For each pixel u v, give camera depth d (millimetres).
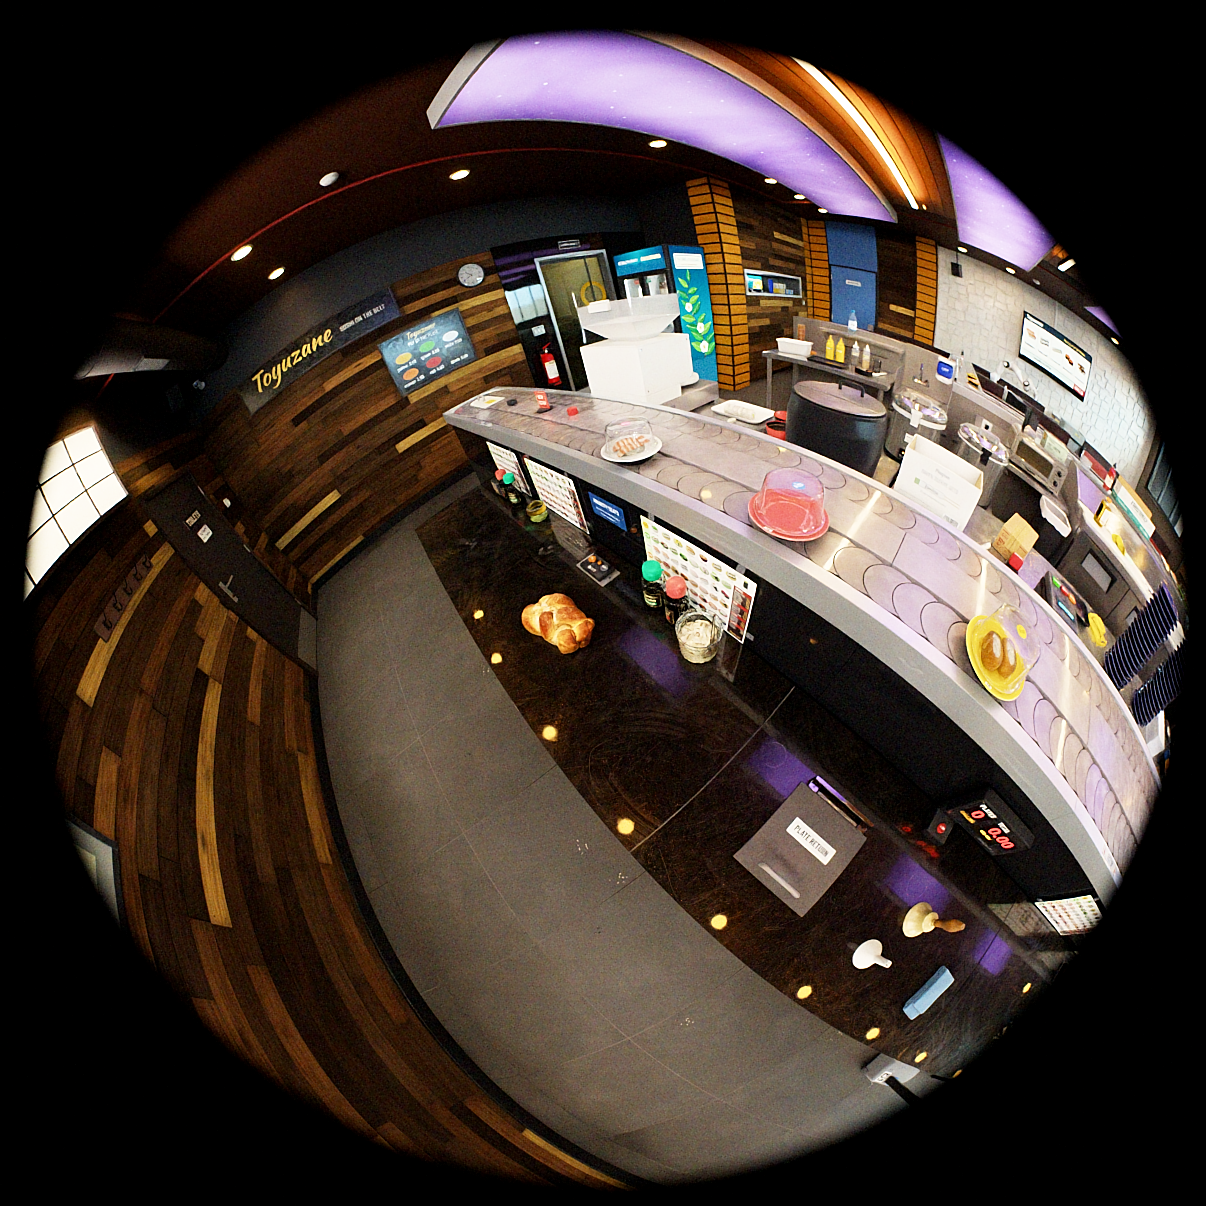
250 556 1738
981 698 263
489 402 1522
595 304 934
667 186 1655
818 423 715
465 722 1599
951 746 347
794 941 353
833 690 587
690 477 678
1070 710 152
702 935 829
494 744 1498
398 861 1159
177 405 643
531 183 1268
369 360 2025
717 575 691
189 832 333
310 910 648
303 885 729
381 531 3107
